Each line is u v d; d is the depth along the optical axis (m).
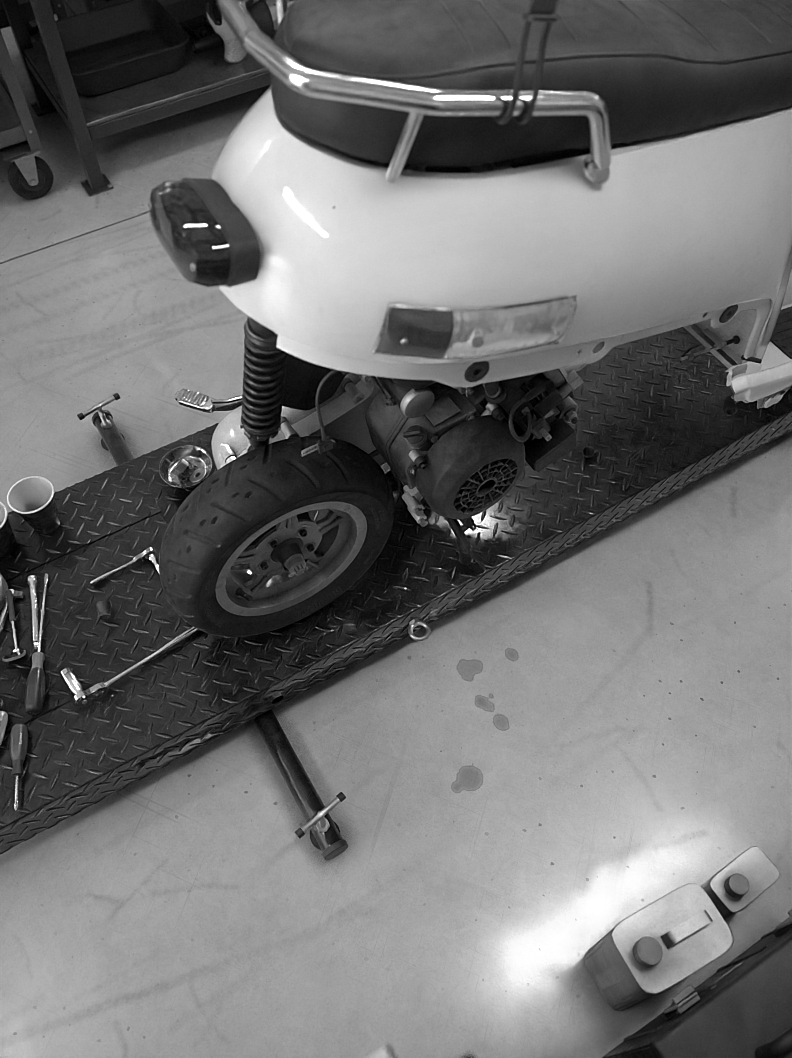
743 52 1.031
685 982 1.524
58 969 1.531
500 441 1.409
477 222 0.944
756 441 1.996
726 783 1.711
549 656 1.855
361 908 1.586
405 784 1.708
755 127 1.106
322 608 1.701
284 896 1.597
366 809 1.681
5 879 1.611
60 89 2.422
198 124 2.873
